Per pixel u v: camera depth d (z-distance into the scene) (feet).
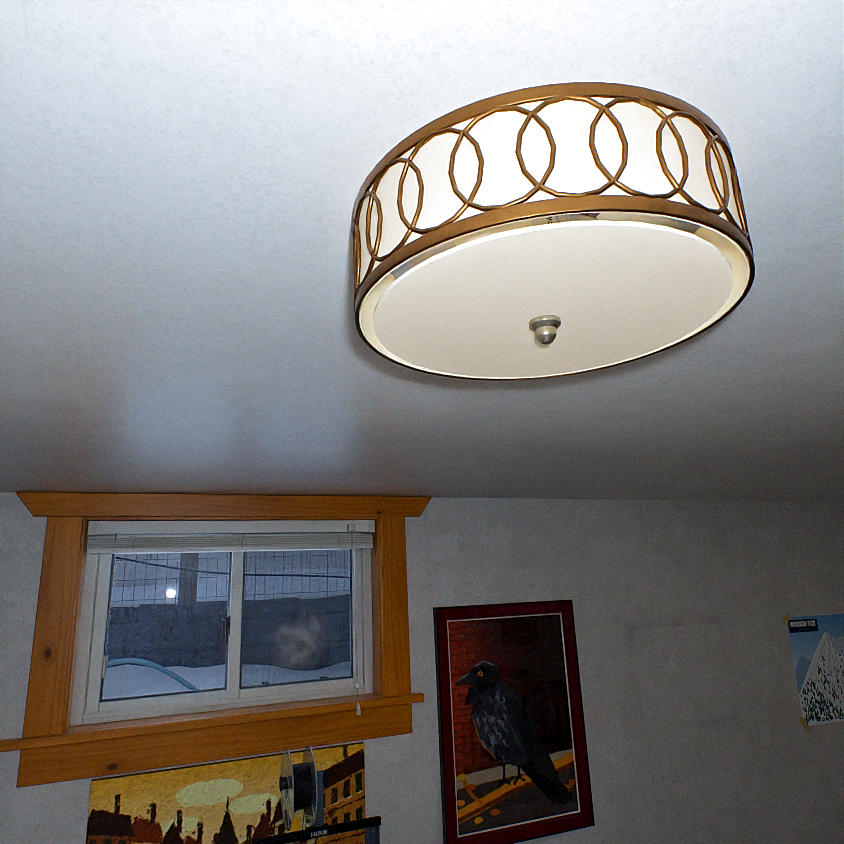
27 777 5.509
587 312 1.616
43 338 2.576
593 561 8.352
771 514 9.800
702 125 1.326
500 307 1.563
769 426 4.738
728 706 8.555
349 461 5.333
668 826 7.754
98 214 1.765
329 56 1.277
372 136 1.509
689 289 1.511
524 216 1.190
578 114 1.242
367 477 6.141
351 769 6.505
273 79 1.328
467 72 1.333
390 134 1.505
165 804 5.828
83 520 6.219
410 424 4.206
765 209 1.888
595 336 1.779
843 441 5.430
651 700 8.130
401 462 5.477
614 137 1.233
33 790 5.550
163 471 5.402
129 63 1.272
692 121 1.319
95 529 6.291
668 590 8.685
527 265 1.362
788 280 2.359
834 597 9.842
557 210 1.179
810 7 1.215
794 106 1.473
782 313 2.660
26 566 5.965
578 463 5.903
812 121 1.525
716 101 1.446
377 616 7.149
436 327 1.667
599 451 5.387
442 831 6.746
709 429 4.748
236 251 1.988
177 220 1.810
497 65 1.318
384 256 1.377
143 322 2.469
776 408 4.219
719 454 5.770
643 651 8.277
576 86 1.248
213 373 3.071
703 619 8.780
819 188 1.796
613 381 3.479
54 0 1.132
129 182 1.636
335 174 1.641
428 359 1.900
